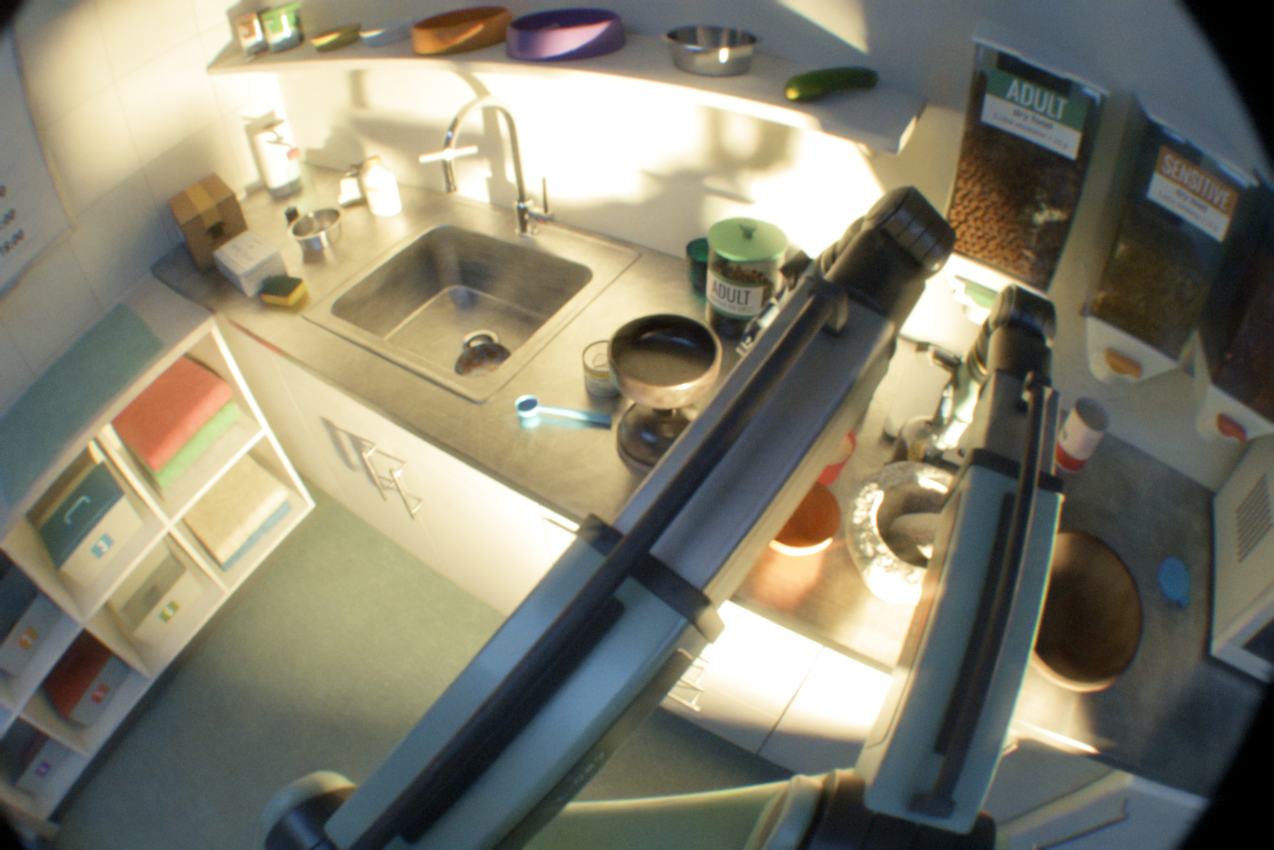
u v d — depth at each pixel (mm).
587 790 1462
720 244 1055
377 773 338
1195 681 607
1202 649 638
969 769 321
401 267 1461
